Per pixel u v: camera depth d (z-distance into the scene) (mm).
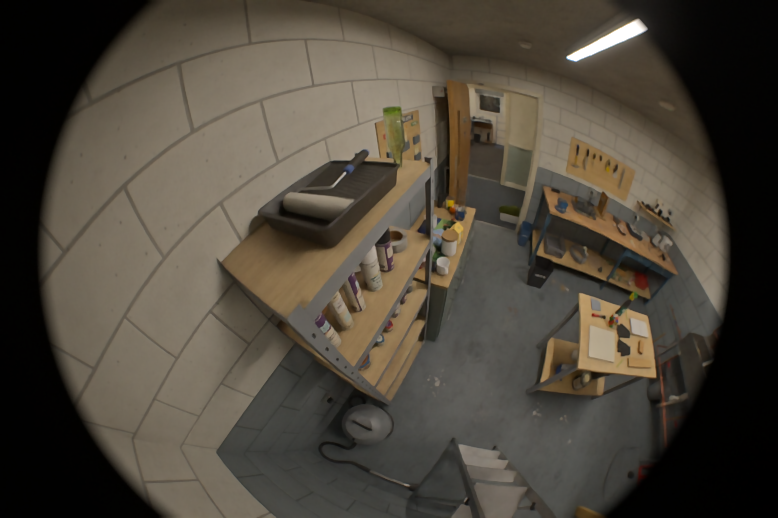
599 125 1004
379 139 984
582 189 1703
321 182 621
